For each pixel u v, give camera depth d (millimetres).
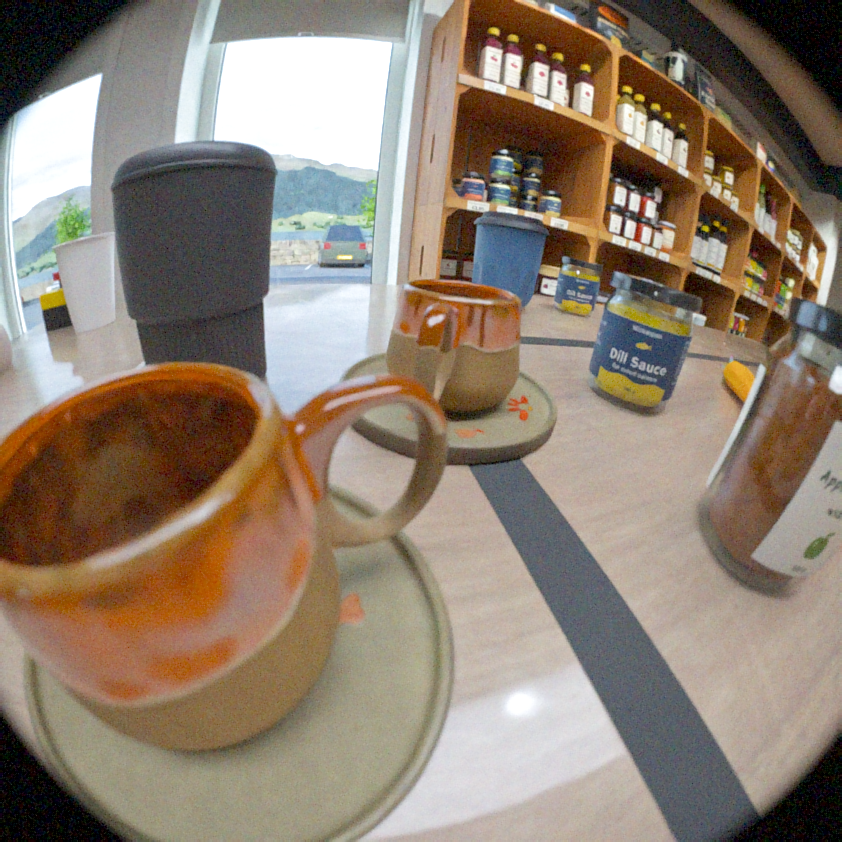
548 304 541
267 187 137
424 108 860
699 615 82
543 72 634
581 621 84
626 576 98
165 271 118
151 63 496
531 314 442
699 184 878
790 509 72
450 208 797
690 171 899
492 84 622
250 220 135
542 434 155
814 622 66
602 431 182
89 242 237
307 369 216
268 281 171
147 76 521
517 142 984
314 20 660
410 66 841
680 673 66
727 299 1265
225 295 141
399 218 1083
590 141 812
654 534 115
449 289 189
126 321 313
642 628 80
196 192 107
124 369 198
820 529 65
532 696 66
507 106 725
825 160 967
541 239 378
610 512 125
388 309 379
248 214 132
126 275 117
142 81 524
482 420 169
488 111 788
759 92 779
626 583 96
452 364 149
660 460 161
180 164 95
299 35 679
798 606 75
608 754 50
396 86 954
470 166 1005
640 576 98
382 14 700
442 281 185
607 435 179
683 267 1053
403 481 133
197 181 104
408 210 1055
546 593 93
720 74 735
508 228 363
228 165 109
